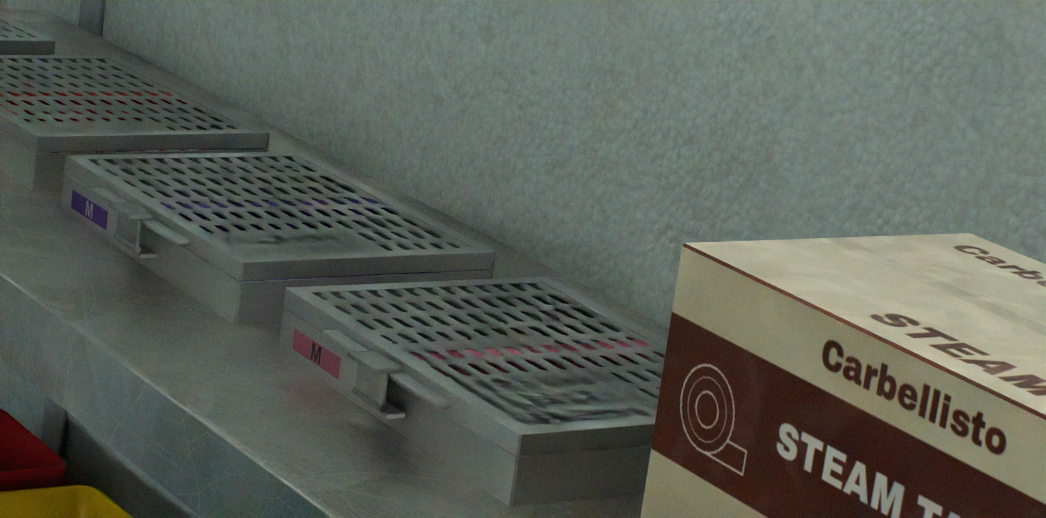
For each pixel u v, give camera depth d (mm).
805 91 1137
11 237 1210
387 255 1159
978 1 1047
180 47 1625
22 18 1725
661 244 1226
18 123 1310
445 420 985
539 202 1307
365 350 1029
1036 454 732
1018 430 738
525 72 1313
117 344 1075
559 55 1289
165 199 1203
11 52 1511
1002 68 1037
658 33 1222
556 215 1296
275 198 1232
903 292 842
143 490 1691
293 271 1132
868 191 1105
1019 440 738
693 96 1202
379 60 1429
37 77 1422
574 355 1048
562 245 1292
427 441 996
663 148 1222
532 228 1313
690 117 1204
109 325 1099
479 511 942
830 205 1126
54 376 1067
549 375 1018
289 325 1086
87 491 1641
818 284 838
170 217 1172
